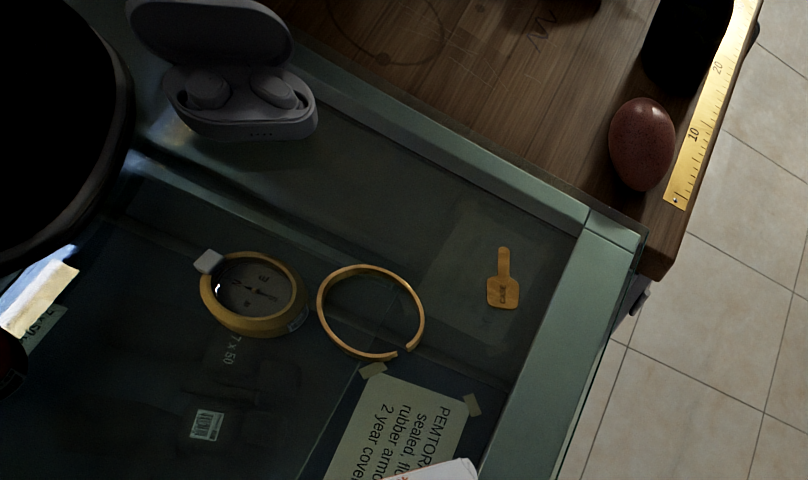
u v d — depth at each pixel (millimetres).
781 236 1838
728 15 498
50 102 300
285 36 357
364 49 441
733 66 598
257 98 353
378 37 447
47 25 304
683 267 1656
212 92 338
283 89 354
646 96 543
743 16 621
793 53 2060
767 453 1629
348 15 442
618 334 1522
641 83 544
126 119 335
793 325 1775
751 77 1947
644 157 466
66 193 311
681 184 535
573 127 502
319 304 353
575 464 1396
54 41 305
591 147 505
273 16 339
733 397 1625
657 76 544
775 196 1868
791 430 1681
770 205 1849
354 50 437
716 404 1596
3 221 289
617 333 1522
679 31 501
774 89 1980
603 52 534
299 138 372
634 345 1534
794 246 1852
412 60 455
